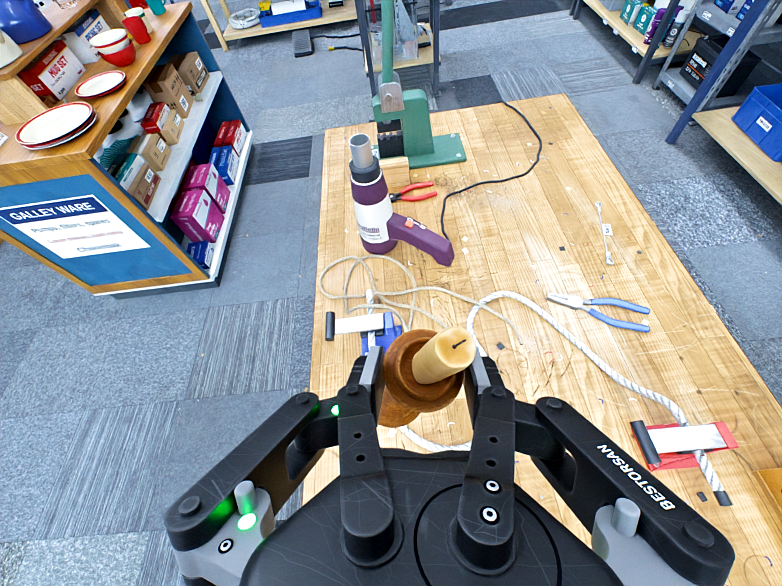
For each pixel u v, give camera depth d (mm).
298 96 2977
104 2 1651
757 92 1723
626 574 75
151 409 1557
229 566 80
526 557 73
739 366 551
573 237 729
